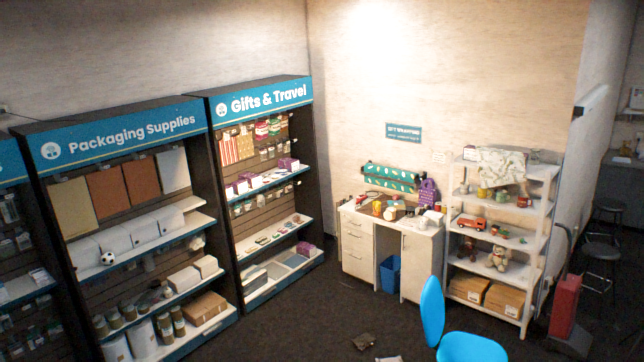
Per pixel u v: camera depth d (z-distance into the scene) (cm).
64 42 284.7
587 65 318.6
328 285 451.8
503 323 379.8
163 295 353.7
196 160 362.3
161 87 344.4
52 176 294.6
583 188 439.4
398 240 452.5
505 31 322.7
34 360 310.1
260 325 398.7
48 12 274.0
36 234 278.5
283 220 483.1
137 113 291.8
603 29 340.0
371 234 411.7
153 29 329.3
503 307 364.3
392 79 404.4
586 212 502.2
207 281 378.4
